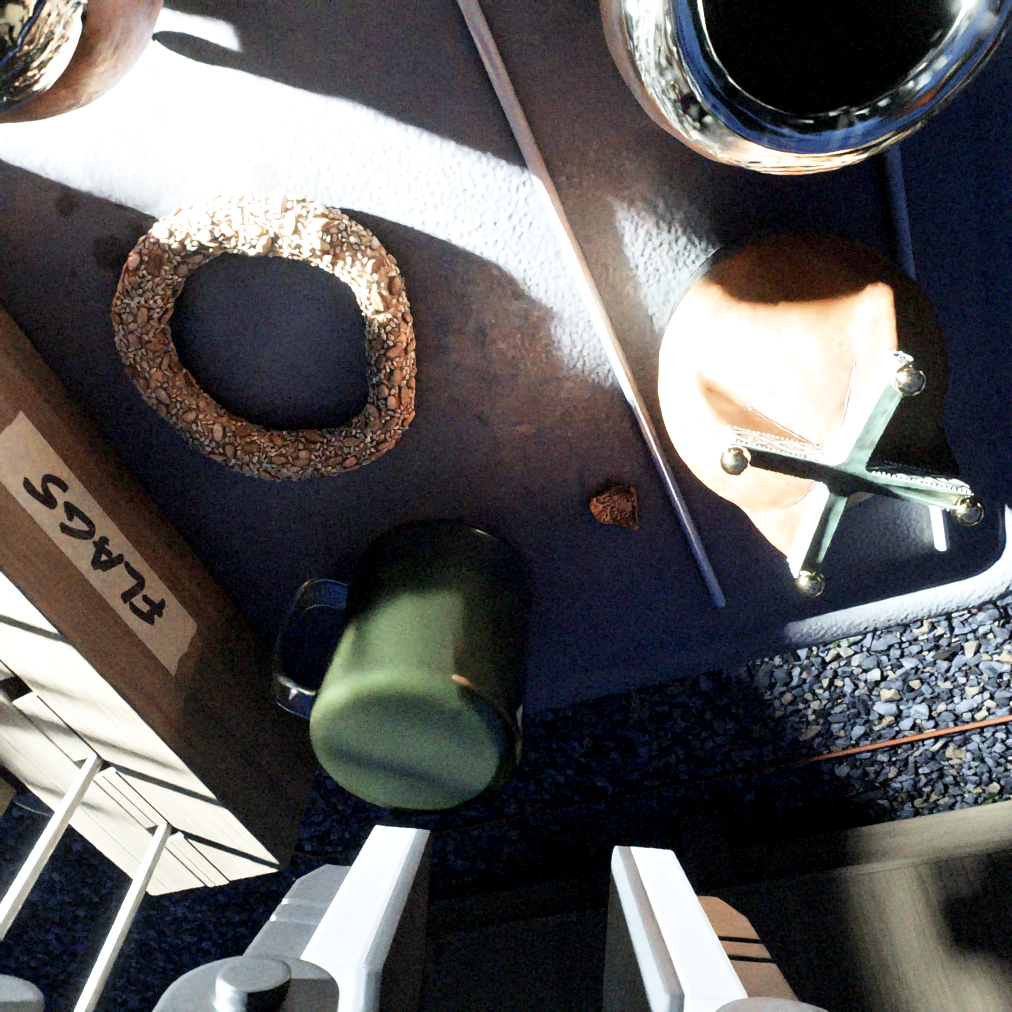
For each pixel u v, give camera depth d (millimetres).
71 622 309
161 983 2282
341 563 390
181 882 399
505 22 259
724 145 174
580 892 1668
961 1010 1215
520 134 272
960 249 292
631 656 415
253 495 369
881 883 1395
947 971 1259
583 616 401
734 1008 60
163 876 397
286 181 290
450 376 330
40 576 302
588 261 301
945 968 1264
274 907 2006
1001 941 1263
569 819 1744
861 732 1536
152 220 300
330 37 264
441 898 1947
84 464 338
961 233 289
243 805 371
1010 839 1370
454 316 316
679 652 412
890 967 1293
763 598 389
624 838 1781
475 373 329
